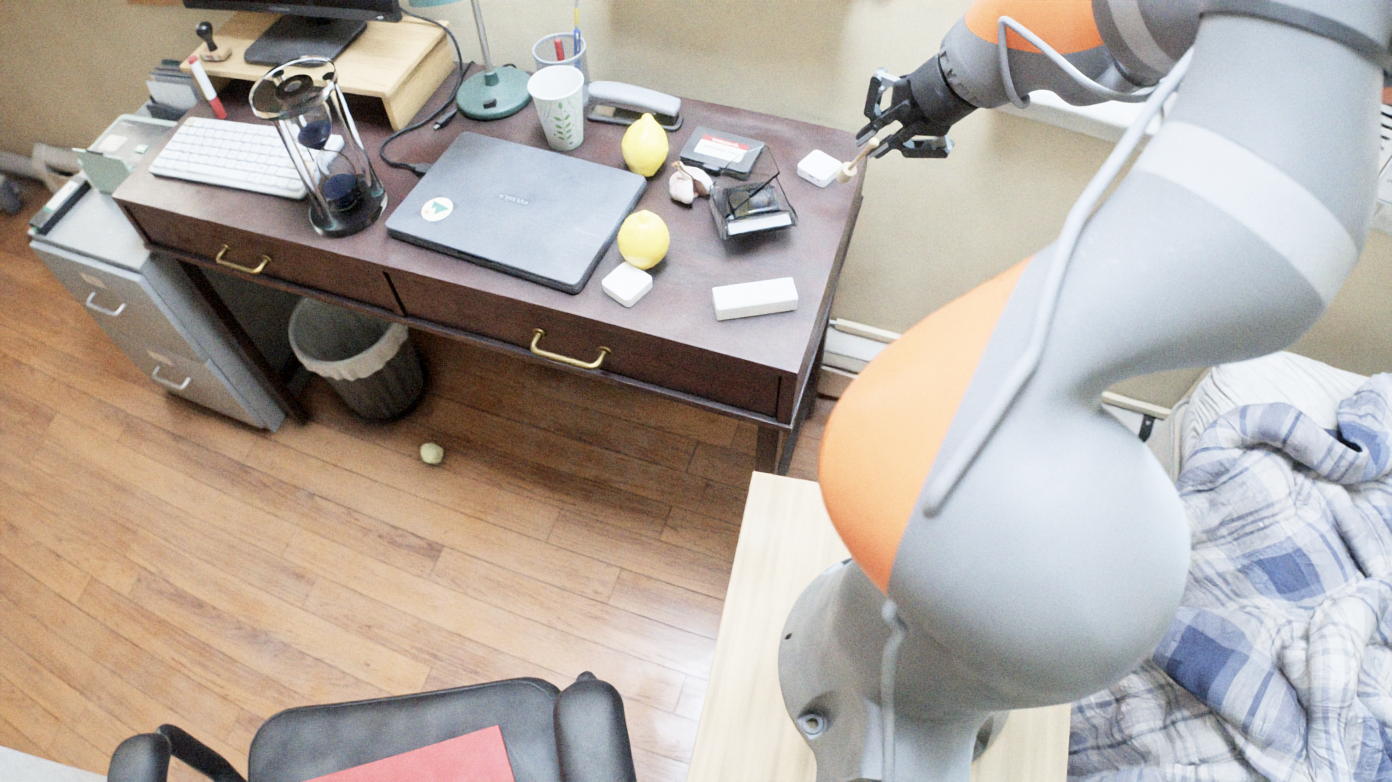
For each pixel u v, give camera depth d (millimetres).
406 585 1638
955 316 443
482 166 1139
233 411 1766
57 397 1908
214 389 1682
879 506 439
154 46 1648
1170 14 492
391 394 1763
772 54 1223
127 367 1958
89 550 1666
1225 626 822
